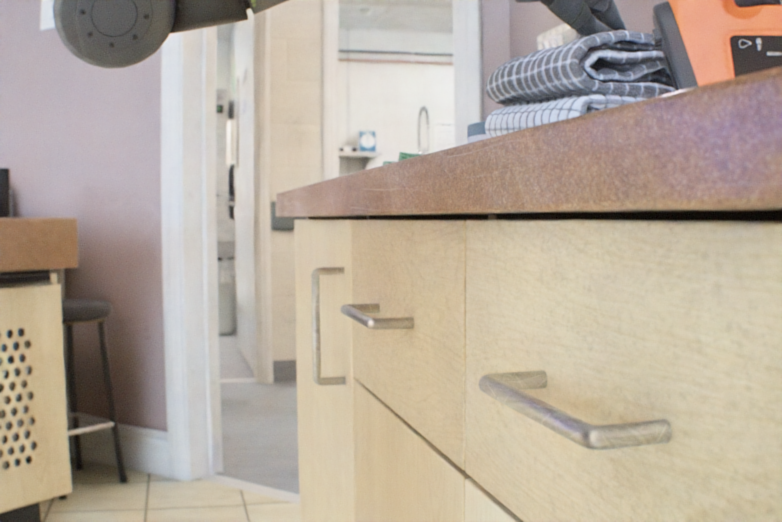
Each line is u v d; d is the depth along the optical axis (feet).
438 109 27.529
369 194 2.537
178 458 9.562
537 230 1.610
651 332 1.215
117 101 9.856
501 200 1.508
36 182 10.496
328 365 3.898
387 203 2.323
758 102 0.810
